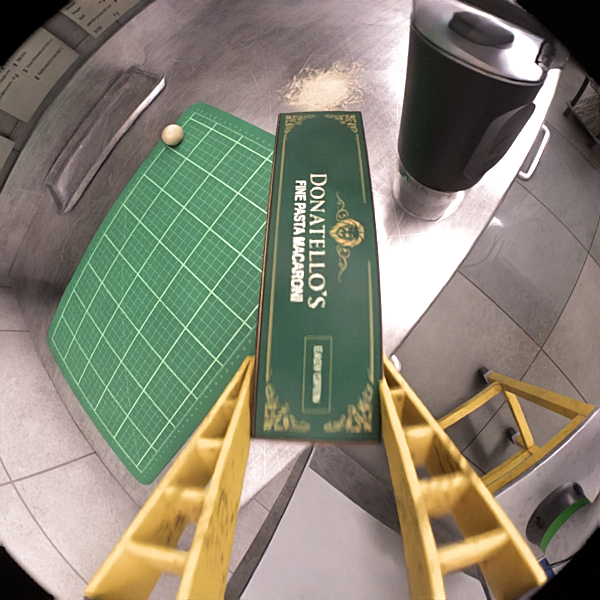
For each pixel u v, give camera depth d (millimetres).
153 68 367
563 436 352
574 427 344
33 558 129
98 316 332
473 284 993
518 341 928
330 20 292
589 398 798
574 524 202
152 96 341
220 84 321
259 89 305
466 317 992
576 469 312
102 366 325
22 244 419
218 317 287
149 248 317
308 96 286
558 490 311
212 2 355
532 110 89
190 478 58
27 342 410
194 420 286
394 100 263
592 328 825
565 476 318
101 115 382
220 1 357
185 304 298
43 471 258
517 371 919
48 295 374
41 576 111
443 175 158
